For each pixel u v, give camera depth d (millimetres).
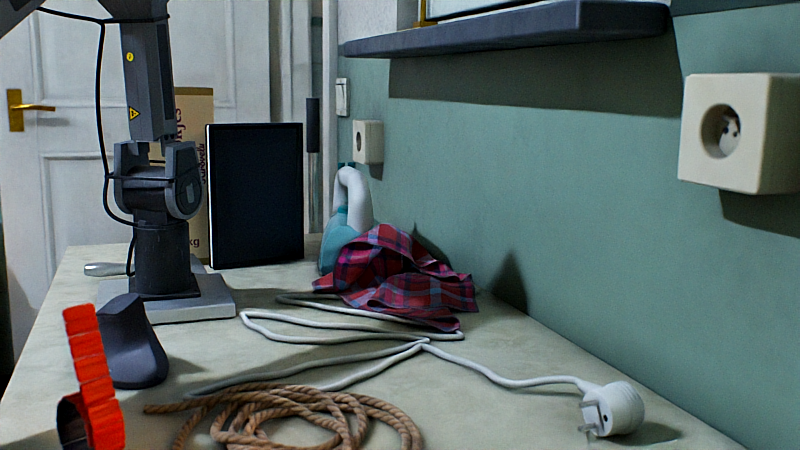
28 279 2336
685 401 625
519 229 889
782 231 521
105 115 2335
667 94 628
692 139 549
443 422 591
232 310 840
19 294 2334
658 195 645
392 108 1317
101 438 486
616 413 554
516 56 876
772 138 488
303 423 585
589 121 740
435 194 1141
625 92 683
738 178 508
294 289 963
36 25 2221
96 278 999
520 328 824
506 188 916
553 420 598
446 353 724
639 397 566
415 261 1029
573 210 775
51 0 2227
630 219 684
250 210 1069
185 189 838
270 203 1086
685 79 607
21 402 613
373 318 850
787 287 519
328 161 1699
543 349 759
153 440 553
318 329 808
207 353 731
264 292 947
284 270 1060
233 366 699
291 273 1044
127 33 798
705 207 592
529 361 725
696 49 593
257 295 933
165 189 821
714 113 537
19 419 583
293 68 2576
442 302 887
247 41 2457
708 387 598
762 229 538
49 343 751
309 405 602
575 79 760
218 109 2462
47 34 2242
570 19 603
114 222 2407
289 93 2575
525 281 881
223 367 696
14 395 627
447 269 1020
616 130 698
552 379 641
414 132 1216
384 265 991
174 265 853
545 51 814
